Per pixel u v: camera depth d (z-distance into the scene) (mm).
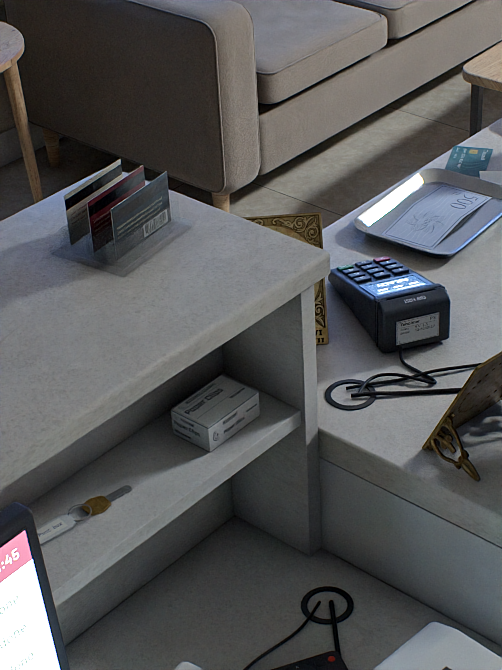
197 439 1363
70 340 1231
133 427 1388
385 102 3857
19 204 3794
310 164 3907
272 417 1402
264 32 3587
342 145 3996
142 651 1412
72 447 1329
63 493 1320
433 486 1358
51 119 3778
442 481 1359
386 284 1571
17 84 3451
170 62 3352
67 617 1412
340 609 1447
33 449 1115
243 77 3338
